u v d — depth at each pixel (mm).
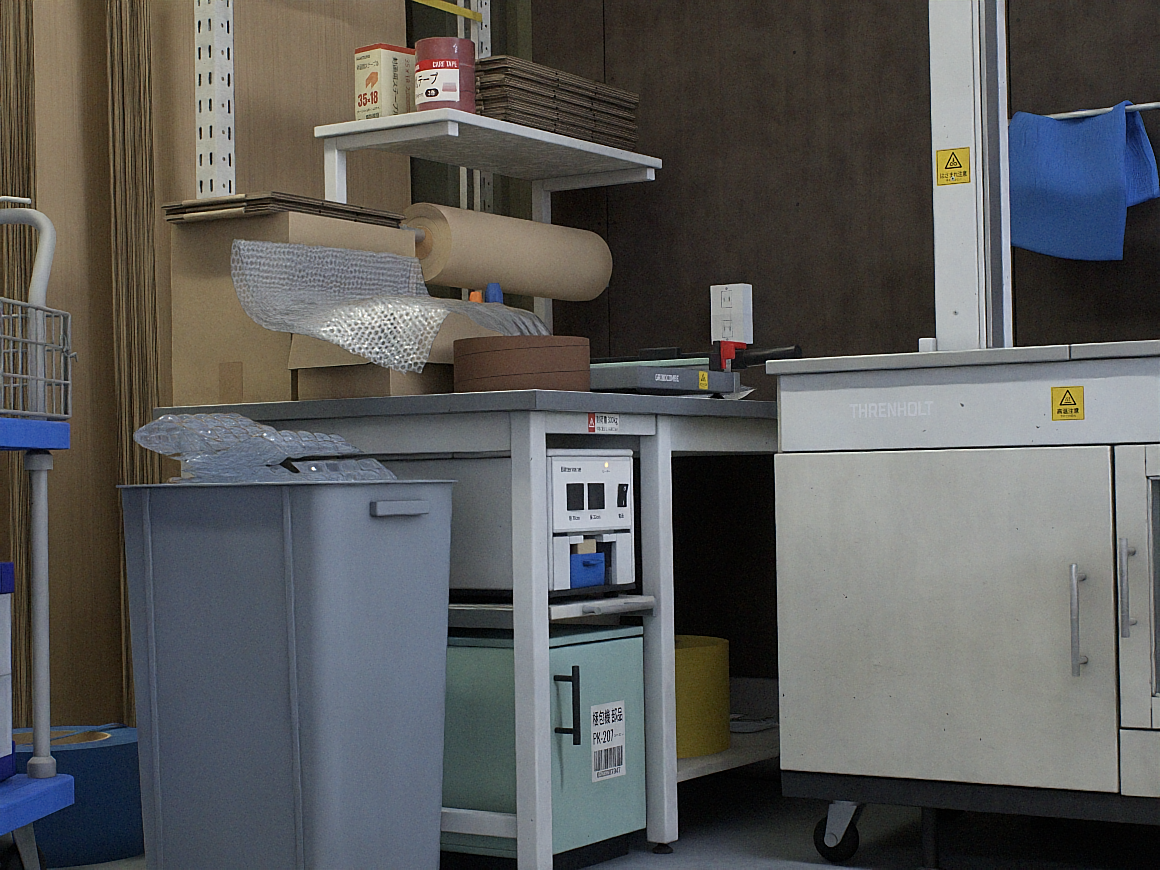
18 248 3969
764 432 3656
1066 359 2946
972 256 3311
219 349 3373
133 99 3932
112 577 4055
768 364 3211
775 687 4112
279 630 2828
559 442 3451
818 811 3731
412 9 4831
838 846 3223
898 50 3979
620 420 3249
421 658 2958
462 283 3808
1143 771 2890
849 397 3149
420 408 3101
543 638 3039
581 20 4387
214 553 2891
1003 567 3006
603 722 3225
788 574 3201
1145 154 3674
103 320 4066
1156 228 3695
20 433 2823
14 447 2870
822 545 3169
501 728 3112
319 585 2791
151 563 2958
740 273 4167
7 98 3995
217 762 2898
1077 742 2941
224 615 2884
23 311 3964
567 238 4044
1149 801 2889
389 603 2895
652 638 3339
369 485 2855
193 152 3980
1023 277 3834
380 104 3765
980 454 3028
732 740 3758
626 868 3213
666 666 3335
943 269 3339
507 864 3115
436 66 3686
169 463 3883
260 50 4158
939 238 3343
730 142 4183
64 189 3995
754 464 4144
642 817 3317
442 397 3078
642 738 3324
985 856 3260
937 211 3346
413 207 3754
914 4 3961
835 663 3155
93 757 3331
